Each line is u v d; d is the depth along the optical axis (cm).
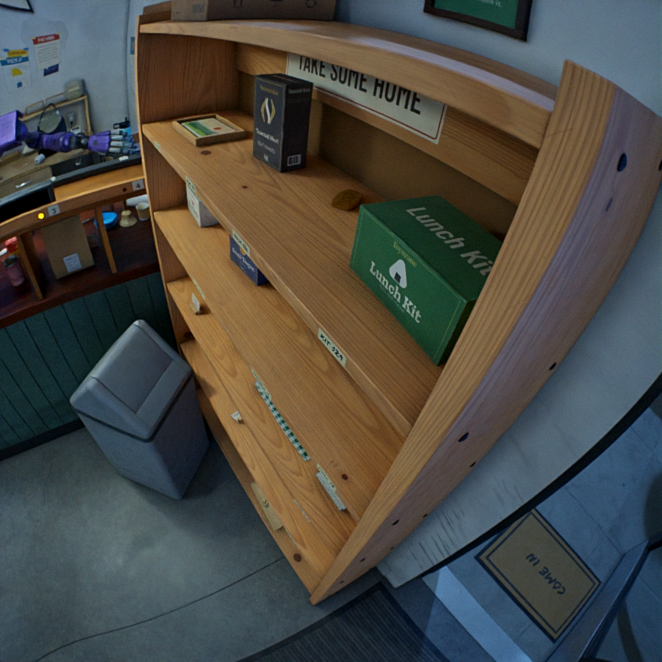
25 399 157.4
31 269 121.9
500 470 79.8
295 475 102.6
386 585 157.1
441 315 45.9
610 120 15.4
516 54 44.6
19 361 144.2
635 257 43.0
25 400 157.7
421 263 46.5
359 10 64.2
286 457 106.1
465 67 25.9
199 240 118.2
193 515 171.1
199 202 116.9
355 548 71.7
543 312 29.0
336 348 50.8
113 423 130.3
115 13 211.3
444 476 60.8
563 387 60.5
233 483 185.3
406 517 72.8
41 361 152.0
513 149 51.2
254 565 158.6
